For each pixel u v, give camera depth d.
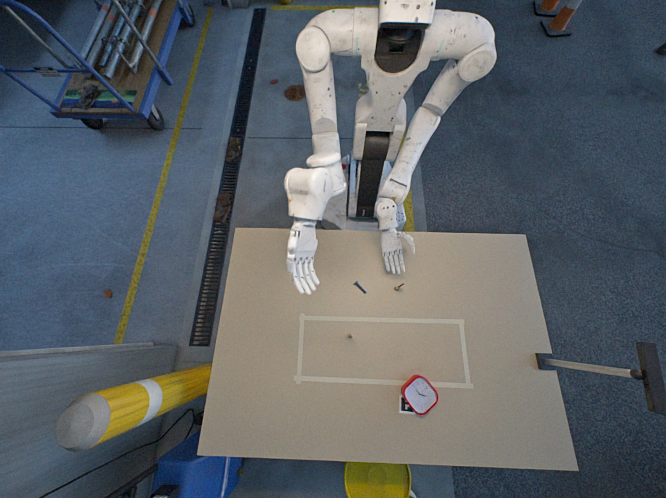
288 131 2.199
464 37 0.618
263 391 0.917
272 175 2.056
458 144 2.137
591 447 1.449
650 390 0.603
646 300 1.710
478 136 2.162
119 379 1.205
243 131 2.201
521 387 0.913
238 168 2.078
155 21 2.225
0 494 0.784
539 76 2.379
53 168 2.098
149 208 1.970
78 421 0.619
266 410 0.898
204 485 1.057
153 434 1.434
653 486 1.389
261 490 1.400
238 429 0.880
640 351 0.638
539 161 2.075
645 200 1.951
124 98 1.936
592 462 1.426
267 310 1.009
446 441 0.863
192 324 1.688
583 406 1.514
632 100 2.274
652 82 2.341
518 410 0.890
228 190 2.025
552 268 1.787
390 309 1.006
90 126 2.121
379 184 1.240
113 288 1.771
